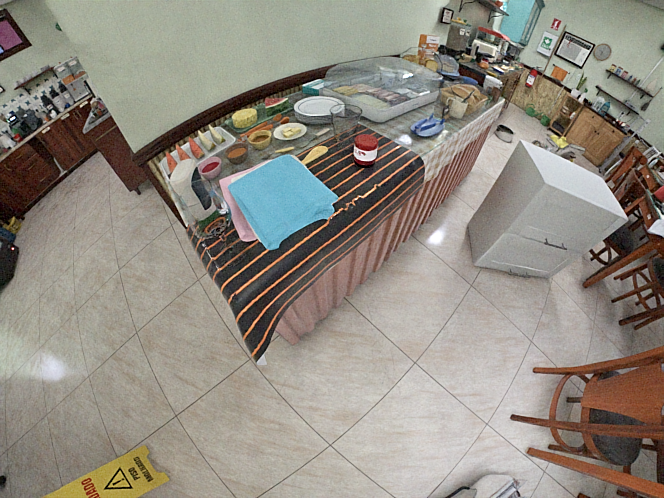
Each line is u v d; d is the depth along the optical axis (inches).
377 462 30.50
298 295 21.84
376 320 46.55
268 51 29.50
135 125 22.52
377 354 42.72
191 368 39.48
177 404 34.64
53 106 61.21
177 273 51.56
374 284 50.87
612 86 61.29
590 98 76.21
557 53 73.85
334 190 23.58
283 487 27.32
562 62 77.31
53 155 70.03
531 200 31.51
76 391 30.57
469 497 19.41
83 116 74.21
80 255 53.52
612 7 38.44
